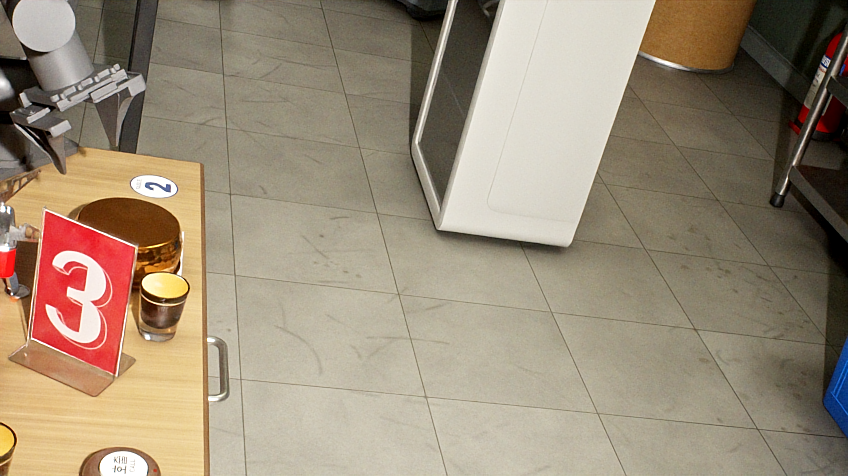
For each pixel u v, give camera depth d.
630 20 2.992
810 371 3.088
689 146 4.291
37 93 1.239
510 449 2.503
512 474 2.433
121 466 1.048
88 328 1.173
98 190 1.500
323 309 2.798
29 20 1.134
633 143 4.188
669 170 4.049
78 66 1.230
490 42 2.994
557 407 2.677
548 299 3.089
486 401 2.632
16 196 1.441
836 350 3.220
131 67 2.863
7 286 1.275
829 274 3.628
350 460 2.351
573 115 3.100
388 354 2.700
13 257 1.252
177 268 1.377
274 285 2.838
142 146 3.295
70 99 1.208
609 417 2.691
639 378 2.863
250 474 2.249
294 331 2.691
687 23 4.973
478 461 2.443
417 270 3.059
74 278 1.155
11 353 1.184
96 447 1.096
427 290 2.985
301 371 2.567
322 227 3.138
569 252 3.348
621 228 3.564
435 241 3.218
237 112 3.635
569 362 2.851
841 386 2.887
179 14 4.234
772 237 3.767
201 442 1.135
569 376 2.798
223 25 4.243
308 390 2.515
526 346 2.867
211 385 2.453
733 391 2.913
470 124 3.072
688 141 4.333
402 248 3.141
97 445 1.098
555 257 3.302
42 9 1.135
